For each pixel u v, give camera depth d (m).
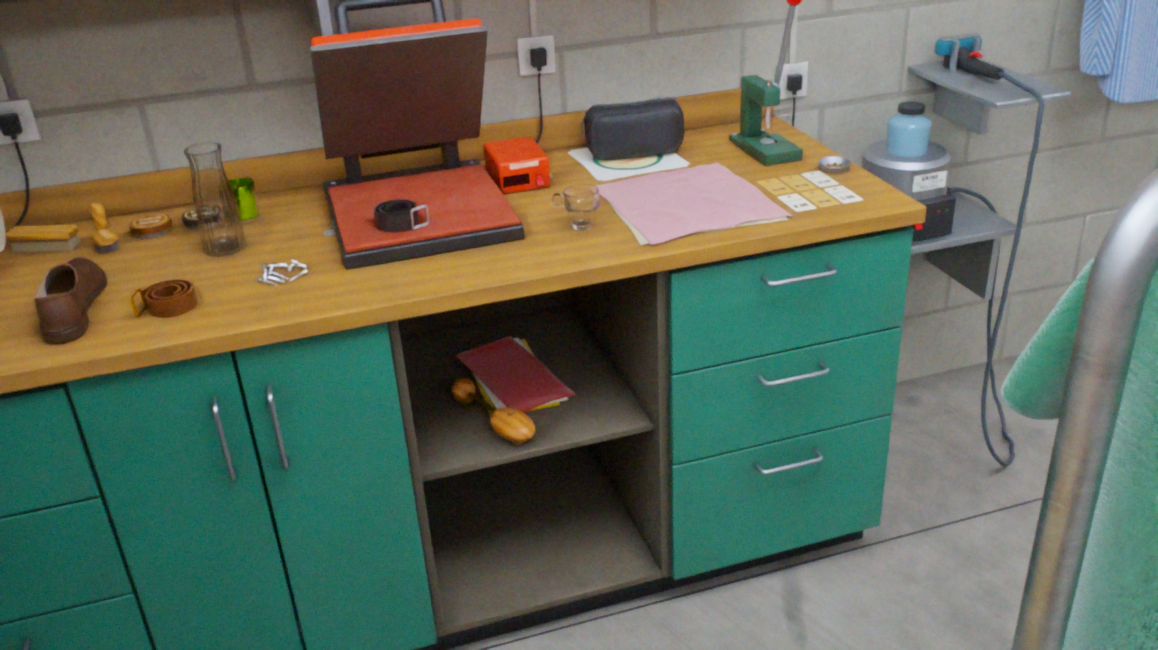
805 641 2.259
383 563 2.041
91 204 1.996
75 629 1.894
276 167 2.255
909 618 2.304
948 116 2.674
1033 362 0.820
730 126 2.525
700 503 2.230
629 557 2.361
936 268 2.984
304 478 1.900
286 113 2.232
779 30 2.499
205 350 1.716
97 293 1.856
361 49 1.865
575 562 2.354
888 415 2.289
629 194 2.163
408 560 2.057
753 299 2.032
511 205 2.146
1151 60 2.643
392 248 1.915
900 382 3.142
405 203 1.988
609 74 2.417
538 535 2.442
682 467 2.169
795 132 2.464
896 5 2.568
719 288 1.995
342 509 1.956
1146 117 2.972
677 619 2.334
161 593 1.916
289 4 2.136
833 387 2.199
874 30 2.579
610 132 2.297
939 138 2.785
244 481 1.865
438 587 2.304
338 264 1.931
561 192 2.196
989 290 2.727
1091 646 0.840
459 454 2.093
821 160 2.251
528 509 2.528
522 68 2.334
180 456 1.804
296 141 2.265
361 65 1.901
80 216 2.175
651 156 2.363
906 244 2.087
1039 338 0.813
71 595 1.860
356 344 1.812
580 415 2.196
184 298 1.775
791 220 2.013
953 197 2.538
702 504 2.233
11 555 1.789
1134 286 0.448
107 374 1.698
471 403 2.257
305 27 2.165
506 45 2.311
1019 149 2.883
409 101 2.027
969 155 2.839
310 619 2.048
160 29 2.082
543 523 2.479
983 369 3.189
